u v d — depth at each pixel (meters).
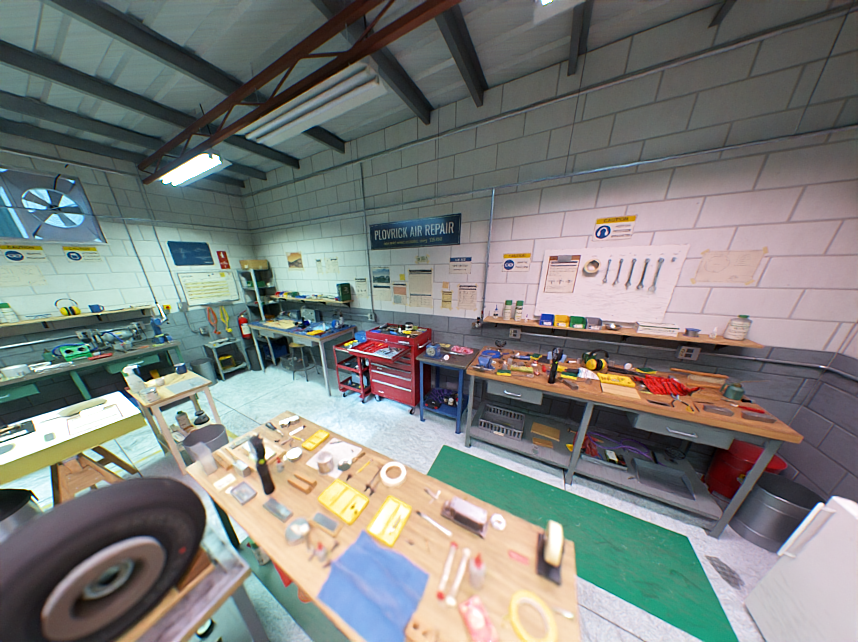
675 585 1.337
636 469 1.830
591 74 1.643
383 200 2.721
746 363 1.697
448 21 1.314
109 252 2.886
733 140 1.440
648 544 1.531
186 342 3.653
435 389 3.056
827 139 1.292
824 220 1.371
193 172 2.453
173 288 3.432
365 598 0.683
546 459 1.994
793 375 1.606
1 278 2.336
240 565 0.834
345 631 0.625
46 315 2.582
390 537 0.834
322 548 0.760
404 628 0.627
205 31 1.433
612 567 1.422
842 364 1.452
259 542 0.832
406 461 2.229
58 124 2.258
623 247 1.810
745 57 1.337
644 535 1.581
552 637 0.595
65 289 2.660
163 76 1.758
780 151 1.374
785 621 1.052
